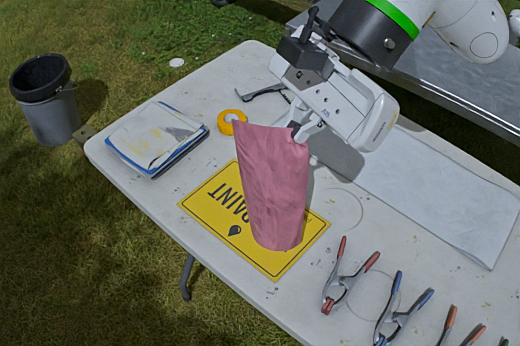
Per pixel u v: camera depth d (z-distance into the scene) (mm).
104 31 2697
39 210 1747
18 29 2799
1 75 2376
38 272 1542
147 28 2647
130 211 1739
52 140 1971
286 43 475
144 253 1628
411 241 814
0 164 1882
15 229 1663
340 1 1403
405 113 2152
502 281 742
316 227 836
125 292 1512
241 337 1390
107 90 2278
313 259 791
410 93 2148
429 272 766
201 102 1083
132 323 1417
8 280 1497
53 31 2747
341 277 745
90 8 2963
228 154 965
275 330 1415
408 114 2140
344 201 881
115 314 1450
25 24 2857
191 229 833
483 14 481
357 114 492
